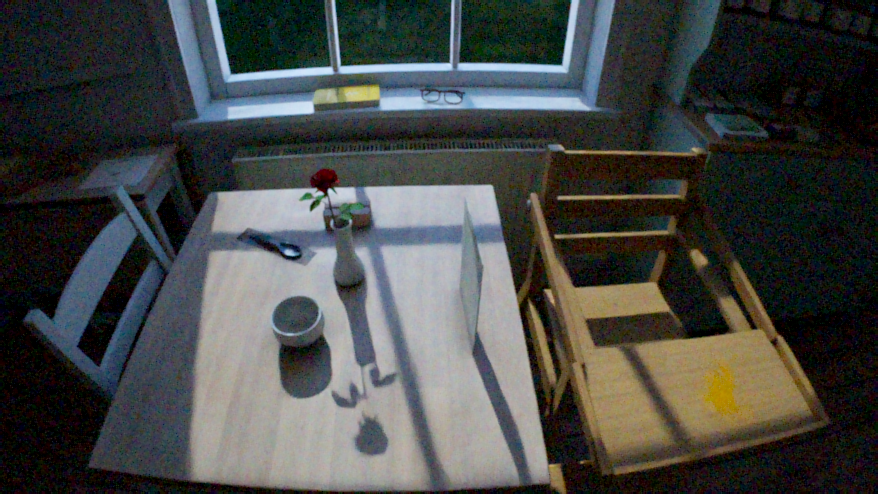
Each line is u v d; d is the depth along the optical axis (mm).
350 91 1325
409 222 989
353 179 1348
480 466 602
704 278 888
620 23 1158
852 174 1122
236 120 1258
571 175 917
